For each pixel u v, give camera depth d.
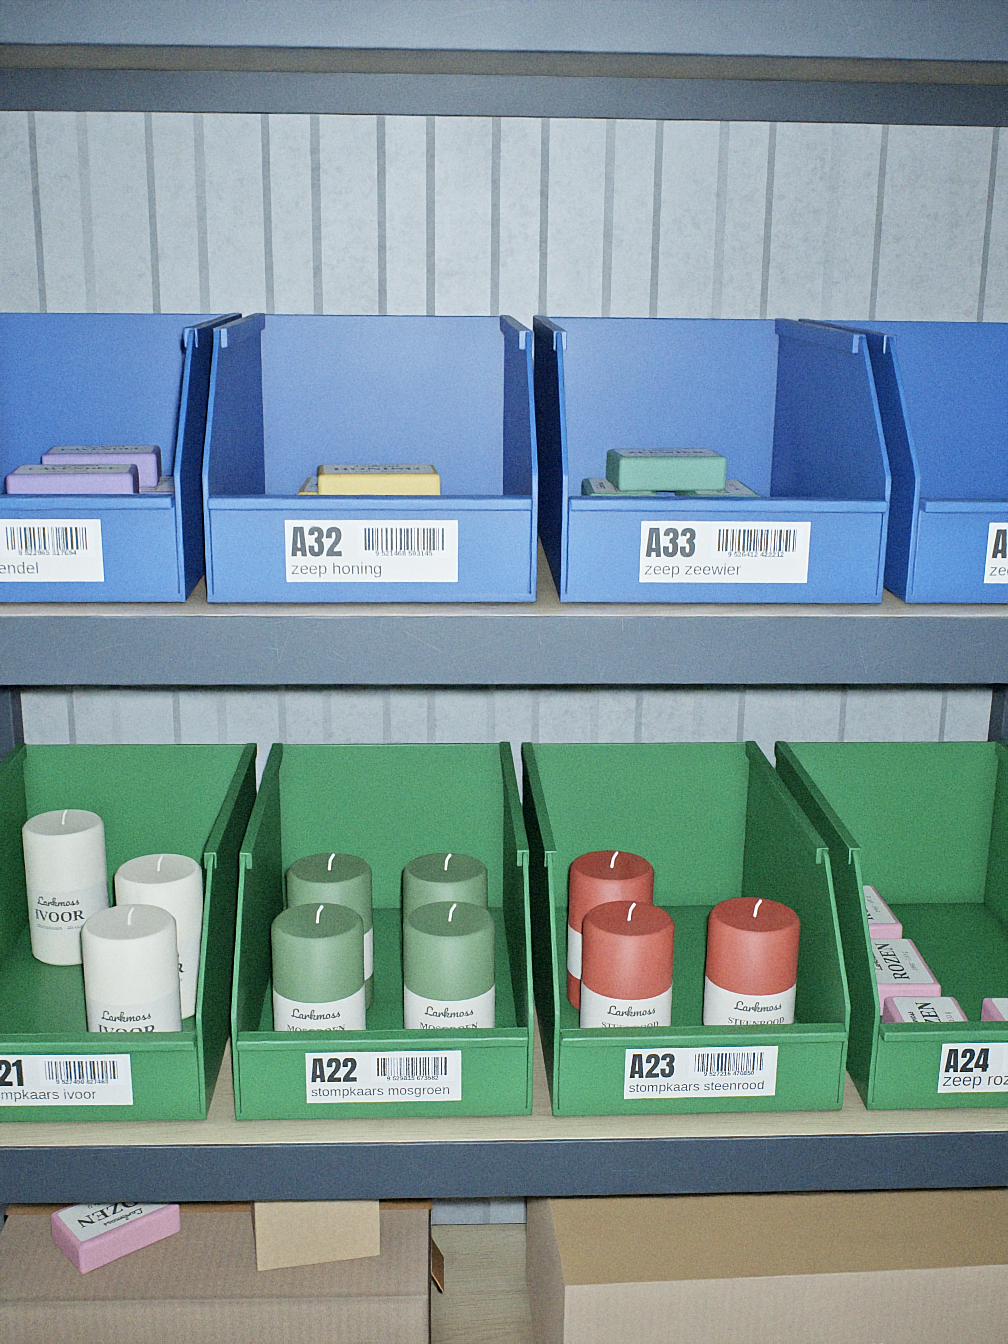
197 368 1.020
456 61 1.180
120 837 1.375
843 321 1.279
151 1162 1.044
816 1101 1.089
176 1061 1.056
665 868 1.409
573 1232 1.225
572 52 0.866
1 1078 1.053
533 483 0.958
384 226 1.315
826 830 1.200
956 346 1.288
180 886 1.166
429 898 1.172
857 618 0.960
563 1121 1.078
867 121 1.293
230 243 1.318
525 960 1.089
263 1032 1.053
